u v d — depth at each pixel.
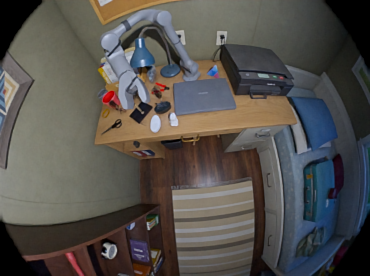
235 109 0.611
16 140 0.128
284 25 0.351
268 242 0.716
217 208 1.093
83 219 0.438
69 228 0.276
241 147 1.036
